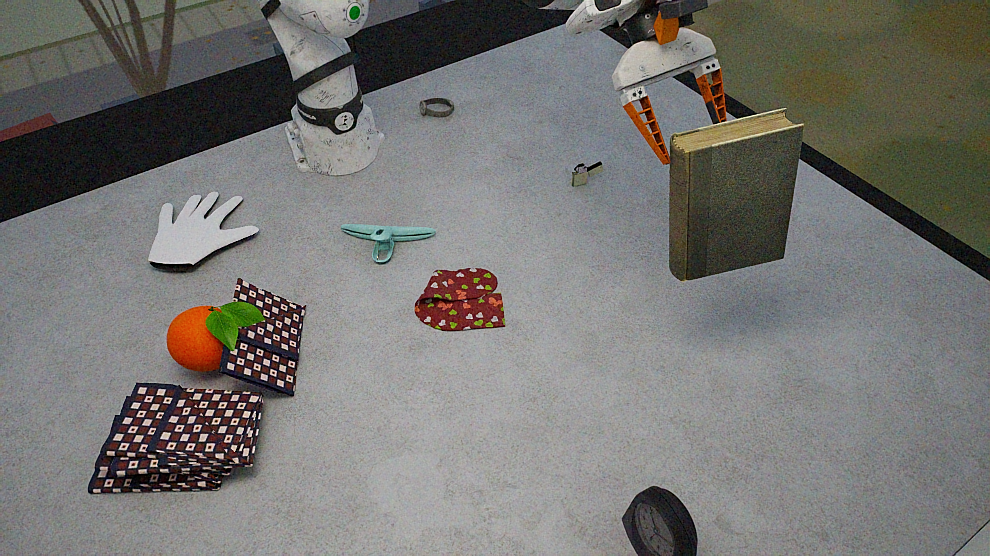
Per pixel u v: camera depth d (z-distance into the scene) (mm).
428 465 870
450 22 3180
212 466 829
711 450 880
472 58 1542
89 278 1097
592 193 1223
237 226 1176
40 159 2514
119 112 2714
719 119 775
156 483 847
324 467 870
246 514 829
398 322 1028
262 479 860
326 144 1224
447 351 991
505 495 842
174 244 1115
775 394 935
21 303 1063
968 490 839
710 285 1071
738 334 1006
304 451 886
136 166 2479
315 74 1113
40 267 1115
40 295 1074
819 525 812
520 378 958
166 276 1098
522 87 1459
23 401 942
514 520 820
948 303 1041
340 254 1127
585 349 990
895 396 931
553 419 913
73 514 832
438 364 976
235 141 1341
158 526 821
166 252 1101
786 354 980
